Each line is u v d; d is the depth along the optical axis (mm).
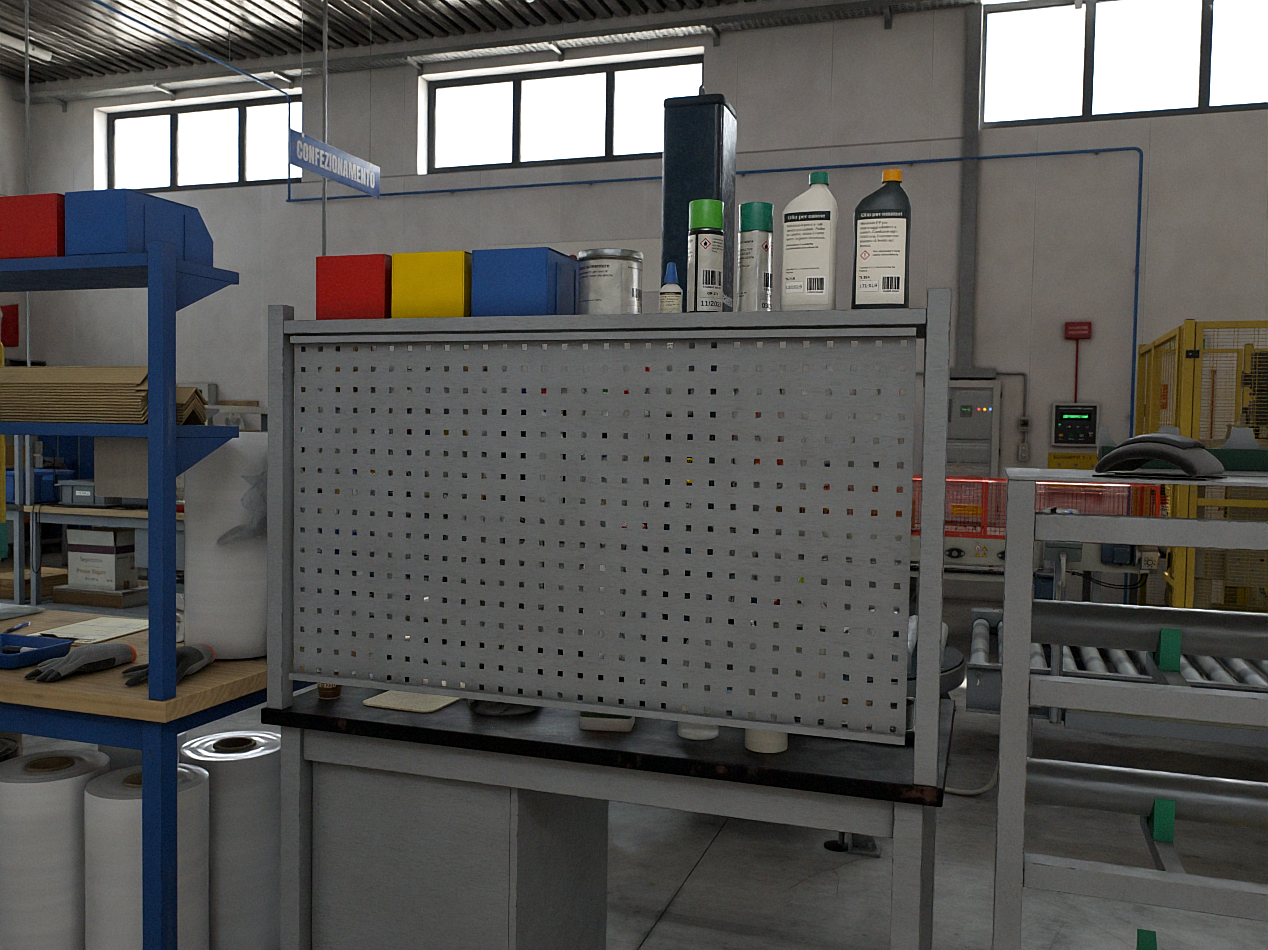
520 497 1900
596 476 1814
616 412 1799
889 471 1659
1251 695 1514
